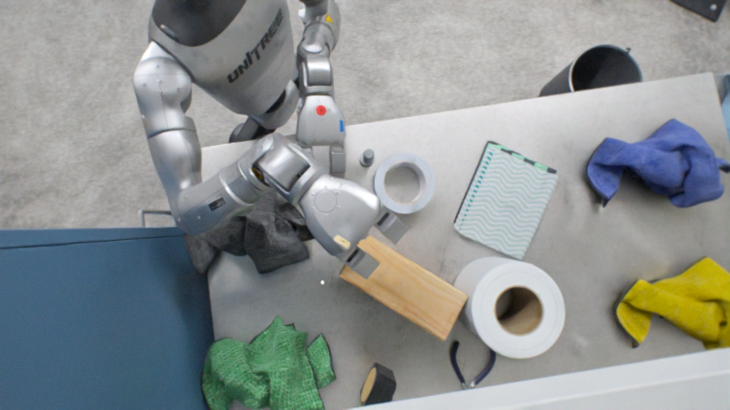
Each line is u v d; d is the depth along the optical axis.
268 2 0.510
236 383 0.585
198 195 0.461
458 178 0.689
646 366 0.235
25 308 0.327
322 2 0.661
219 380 0.657
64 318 0.368
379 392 0.584
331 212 0.392
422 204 0.636
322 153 0.692
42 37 1.646
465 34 1.652
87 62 1.637
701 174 0.602
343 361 0.660
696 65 1.643
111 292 0.445
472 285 0.586
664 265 0.676
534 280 0.568
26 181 1.590
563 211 0.684
